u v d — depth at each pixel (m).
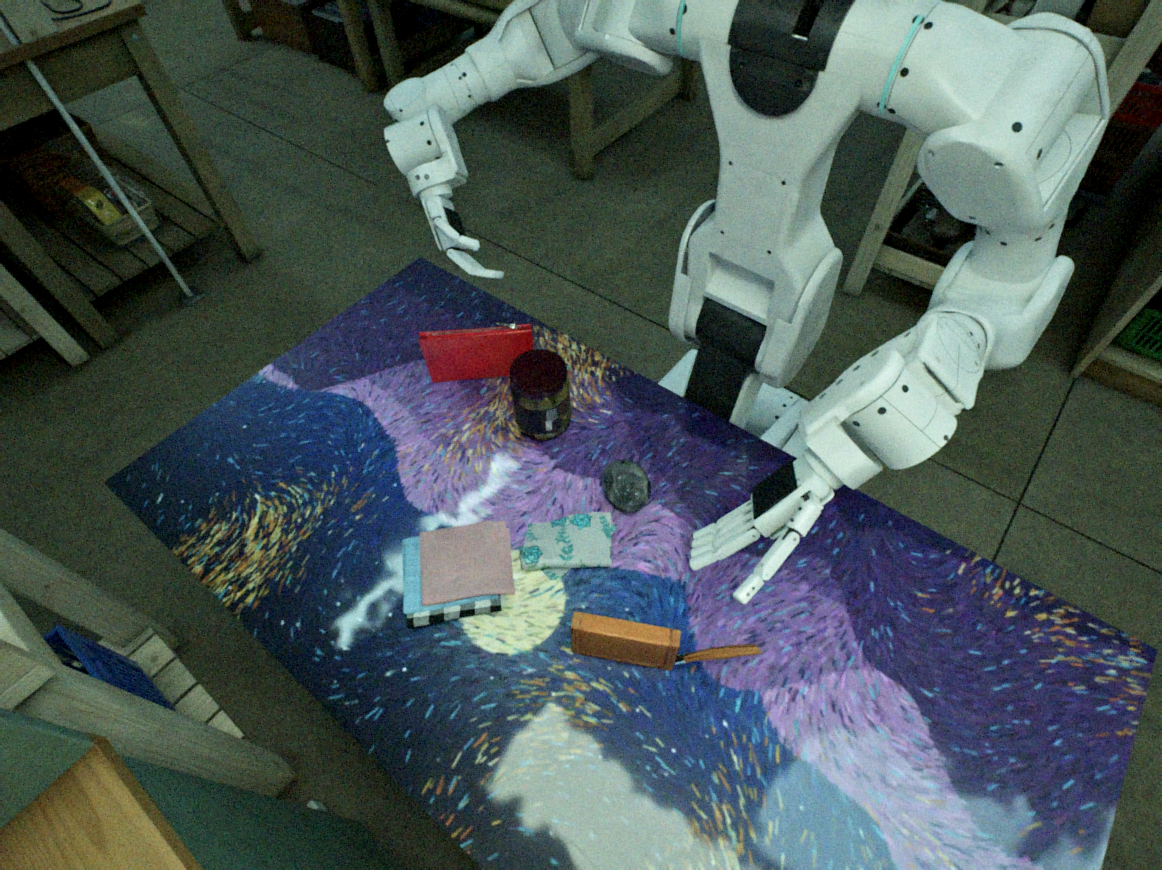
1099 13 1.591
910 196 2.236
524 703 0.801
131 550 1.803
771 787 0.735
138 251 2.304
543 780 0.748
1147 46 1.417
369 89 3.372
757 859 0.695
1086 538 1.717
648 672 0.818
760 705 0.789
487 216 2.691
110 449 2.022
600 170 2.868
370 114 3.253
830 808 0.721
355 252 2.578
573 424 1.062
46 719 0.819
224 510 0.987
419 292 1.275
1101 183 2.337
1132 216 2.531
